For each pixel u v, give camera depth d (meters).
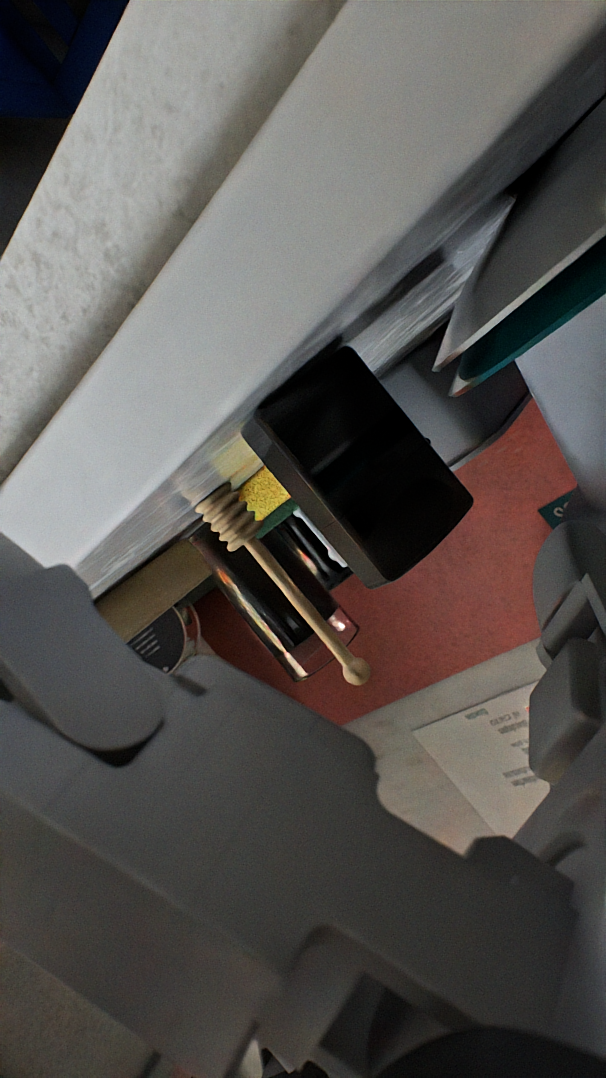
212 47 0.153
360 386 0.191
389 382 0.494
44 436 0.187
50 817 0.064
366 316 0.180
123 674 0.077
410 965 0.062
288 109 0.125
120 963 0.070
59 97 0.538
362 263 0.130
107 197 0.179
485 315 0.156
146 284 0.185
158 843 0.064
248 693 0.082
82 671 0.076
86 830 0.064
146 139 0.168
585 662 0.149
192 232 0.143
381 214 0.125
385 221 0.125
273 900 0.063
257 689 0.083
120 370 0.166
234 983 0.063
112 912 0.066
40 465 0.192
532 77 0.108
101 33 0.509
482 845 0.077
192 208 0.170
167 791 0.068
